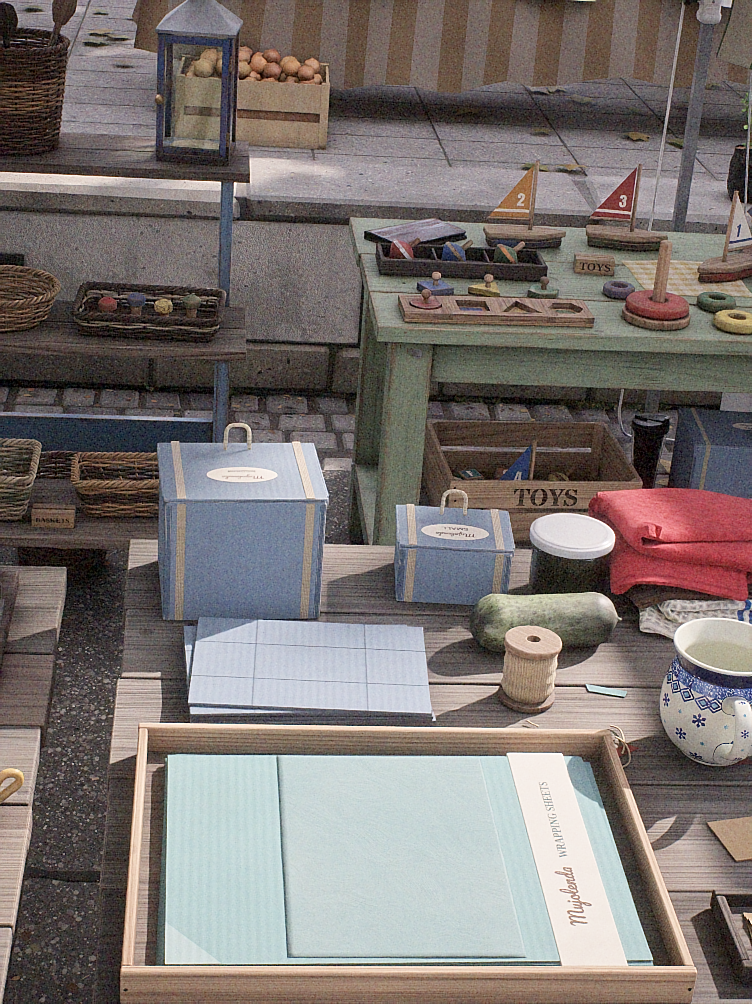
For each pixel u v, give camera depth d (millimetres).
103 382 4281
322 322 4264
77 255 4142
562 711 1582
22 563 3390
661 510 1798
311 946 1239
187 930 1246
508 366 2989
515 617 1644
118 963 1236
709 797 1475
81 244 4131
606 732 1498
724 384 3037
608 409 4411
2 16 3072
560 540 1733
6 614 1710
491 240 3308
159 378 4289
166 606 1670
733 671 1556
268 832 1357
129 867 1288
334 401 4313
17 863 1394
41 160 3199
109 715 2978
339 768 1441
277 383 4320
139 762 1410
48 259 4140
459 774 1445
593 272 3208
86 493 3023
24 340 3094
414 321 2904
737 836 1423
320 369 4313
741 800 1474
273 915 1268
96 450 3667
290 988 1202
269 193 4136
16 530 3002
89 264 4154
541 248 3333
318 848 1342
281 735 1470
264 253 4177
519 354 2982
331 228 4164
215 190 4119
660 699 1521
